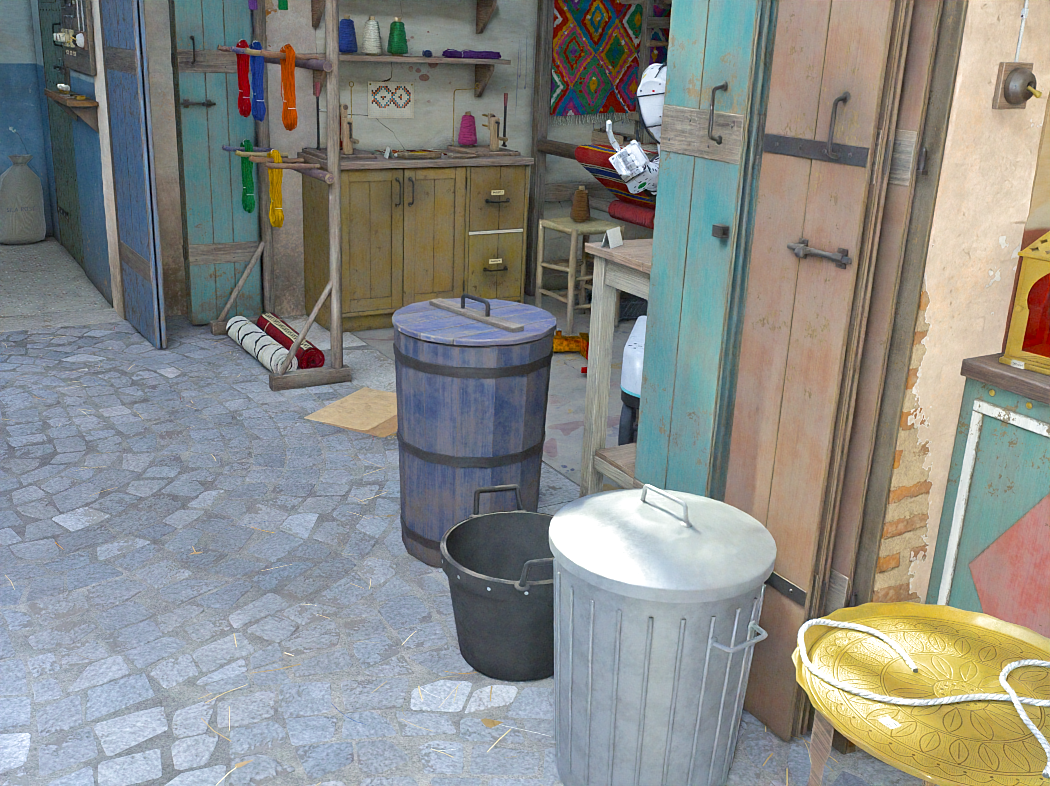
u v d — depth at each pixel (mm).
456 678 2362
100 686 2277
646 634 1794
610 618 1811
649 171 3248
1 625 2487
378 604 2652
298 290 5198
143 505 3123
